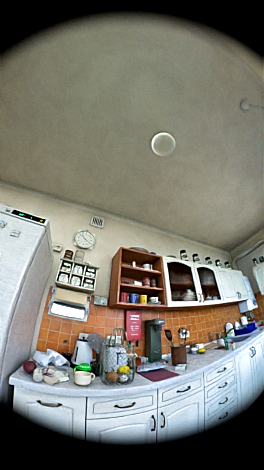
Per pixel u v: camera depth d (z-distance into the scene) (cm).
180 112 96.8
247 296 164.5
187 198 175.6
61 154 131.1
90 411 27.7
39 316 86.8
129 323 110.0
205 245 255.0
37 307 80.4
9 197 140.9
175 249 208.9
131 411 32.0
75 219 167.4
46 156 130.9
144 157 136.1
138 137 119.5
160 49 53.7
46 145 120.8
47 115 96.1
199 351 91.9
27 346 56.9
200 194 168.9
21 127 99.8
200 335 127.1
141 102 93.0
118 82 78.9
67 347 80.1
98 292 123.5
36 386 27.2
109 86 81.6
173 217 204.4
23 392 23.0
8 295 42.5
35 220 71.9
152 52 56.6
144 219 209.7
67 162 139.2
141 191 170.7
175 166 141.9
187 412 33.5
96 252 151.2
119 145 126.4
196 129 107.3
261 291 163.1
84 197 179.0
